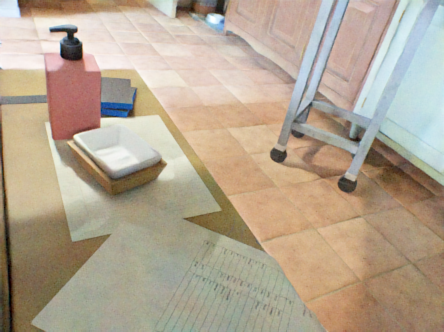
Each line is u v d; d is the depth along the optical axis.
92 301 0.405
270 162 1.559
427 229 1.377
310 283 1.070
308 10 2.126
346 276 1.116
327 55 1.549
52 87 0.578
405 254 1.243
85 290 0.414
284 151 1.531
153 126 0.729
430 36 1.463
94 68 0.595
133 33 2.626
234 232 0.529
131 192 0.559
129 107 0.738
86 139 0.581
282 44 2.361
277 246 1.166
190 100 1.910
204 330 0.400
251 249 0.508
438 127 1.477
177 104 1.845
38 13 2.608
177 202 0.558
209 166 1.454
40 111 0.701
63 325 0.378
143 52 2.354
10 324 0.377
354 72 1.890
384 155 1.796
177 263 0.466
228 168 1.466
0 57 1.920
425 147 1.525
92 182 0.562
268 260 0.496
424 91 1.510
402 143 1.615
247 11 2.665
